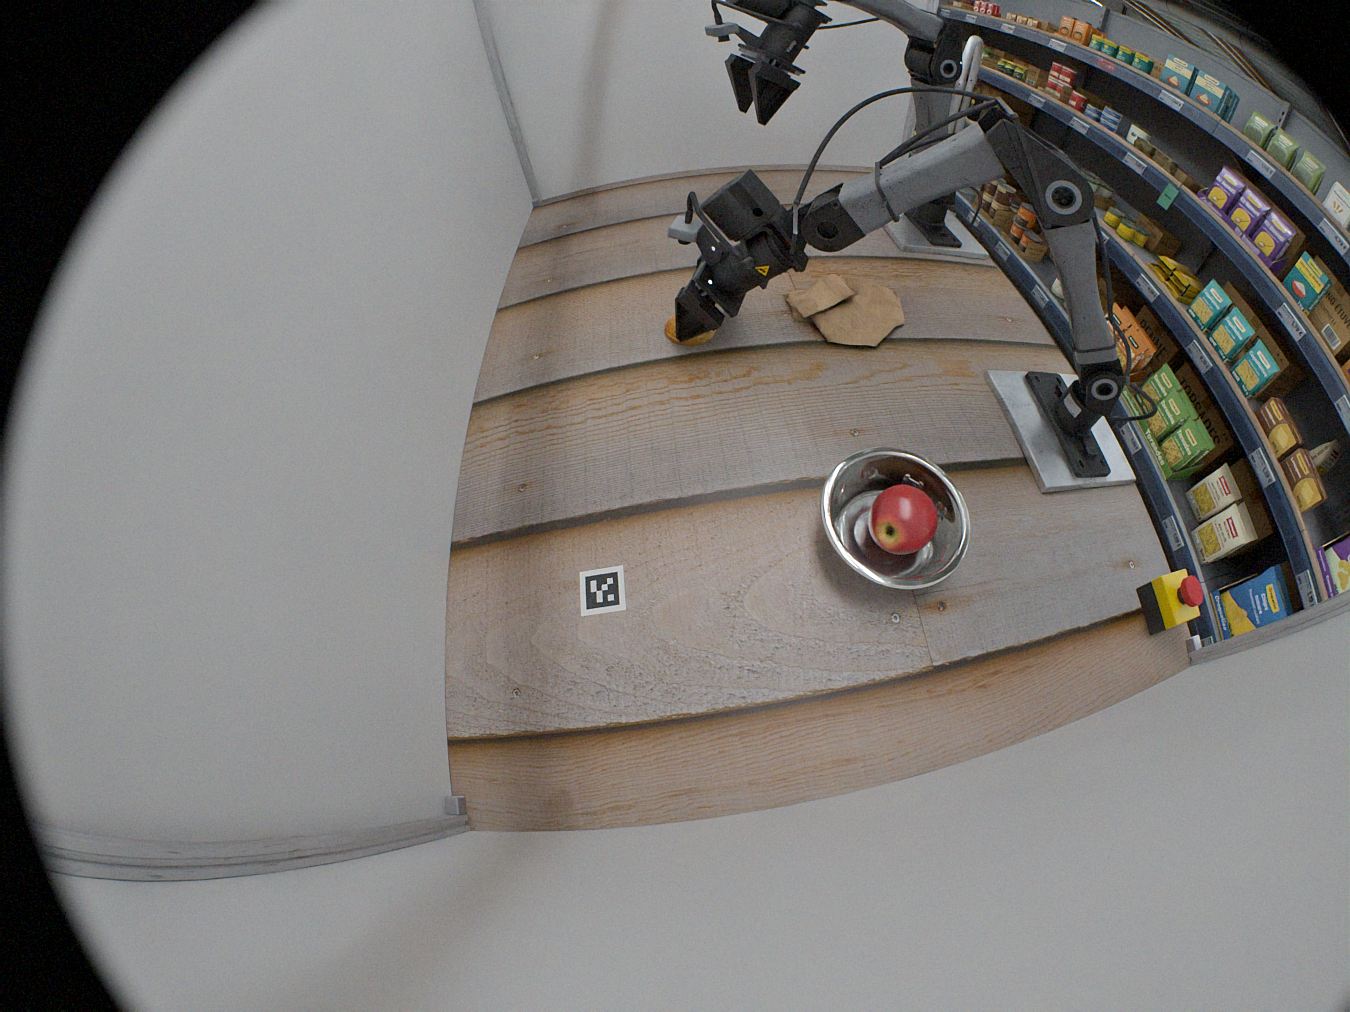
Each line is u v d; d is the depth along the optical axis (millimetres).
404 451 411
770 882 195
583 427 554
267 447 212
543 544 499
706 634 463
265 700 195
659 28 455
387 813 295
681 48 514
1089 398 443
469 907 167
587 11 373
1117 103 789
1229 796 93
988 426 551
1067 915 87
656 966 117
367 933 111
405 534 408
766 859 237
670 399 565
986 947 89
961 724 426
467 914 157
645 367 587
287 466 237
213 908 66
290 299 207
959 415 556
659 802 408
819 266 670
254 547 202
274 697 204
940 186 297
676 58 538
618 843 326
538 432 554
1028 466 530
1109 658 441
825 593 475
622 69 542
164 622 114
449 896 179
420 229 388
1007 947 85
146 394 84
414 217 368
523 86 514
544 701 440
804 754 422
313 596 264
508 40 384
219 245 105
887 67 568
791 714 435
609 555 493
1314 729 80
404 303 387
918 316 626
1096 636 451
